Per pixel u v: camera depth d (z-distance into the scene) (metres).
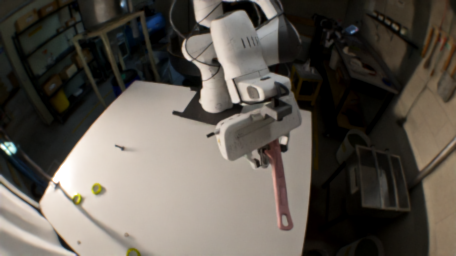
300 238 0.543
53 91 1.906
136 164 0.744
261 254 0.514
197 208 0.627
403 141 1.132
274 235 0.557
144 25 1.551
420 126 0.915
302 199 0.644
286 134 0.395
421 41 0.831
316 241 1.264
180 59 1.571
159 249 0.514
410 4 0.844
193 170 0.734
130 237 0.530
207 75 0.778
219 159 0.771
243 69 0.305
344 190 1.566
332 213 1.421
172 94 1.075
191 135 0.859
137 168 0.730
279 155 0.393
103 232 0.524
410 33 0.975
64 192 0.608
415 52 0.950
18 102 2.883
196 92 1.040
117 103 1.034
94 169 0.711
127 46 3.240
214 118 0.897
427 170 0.710
